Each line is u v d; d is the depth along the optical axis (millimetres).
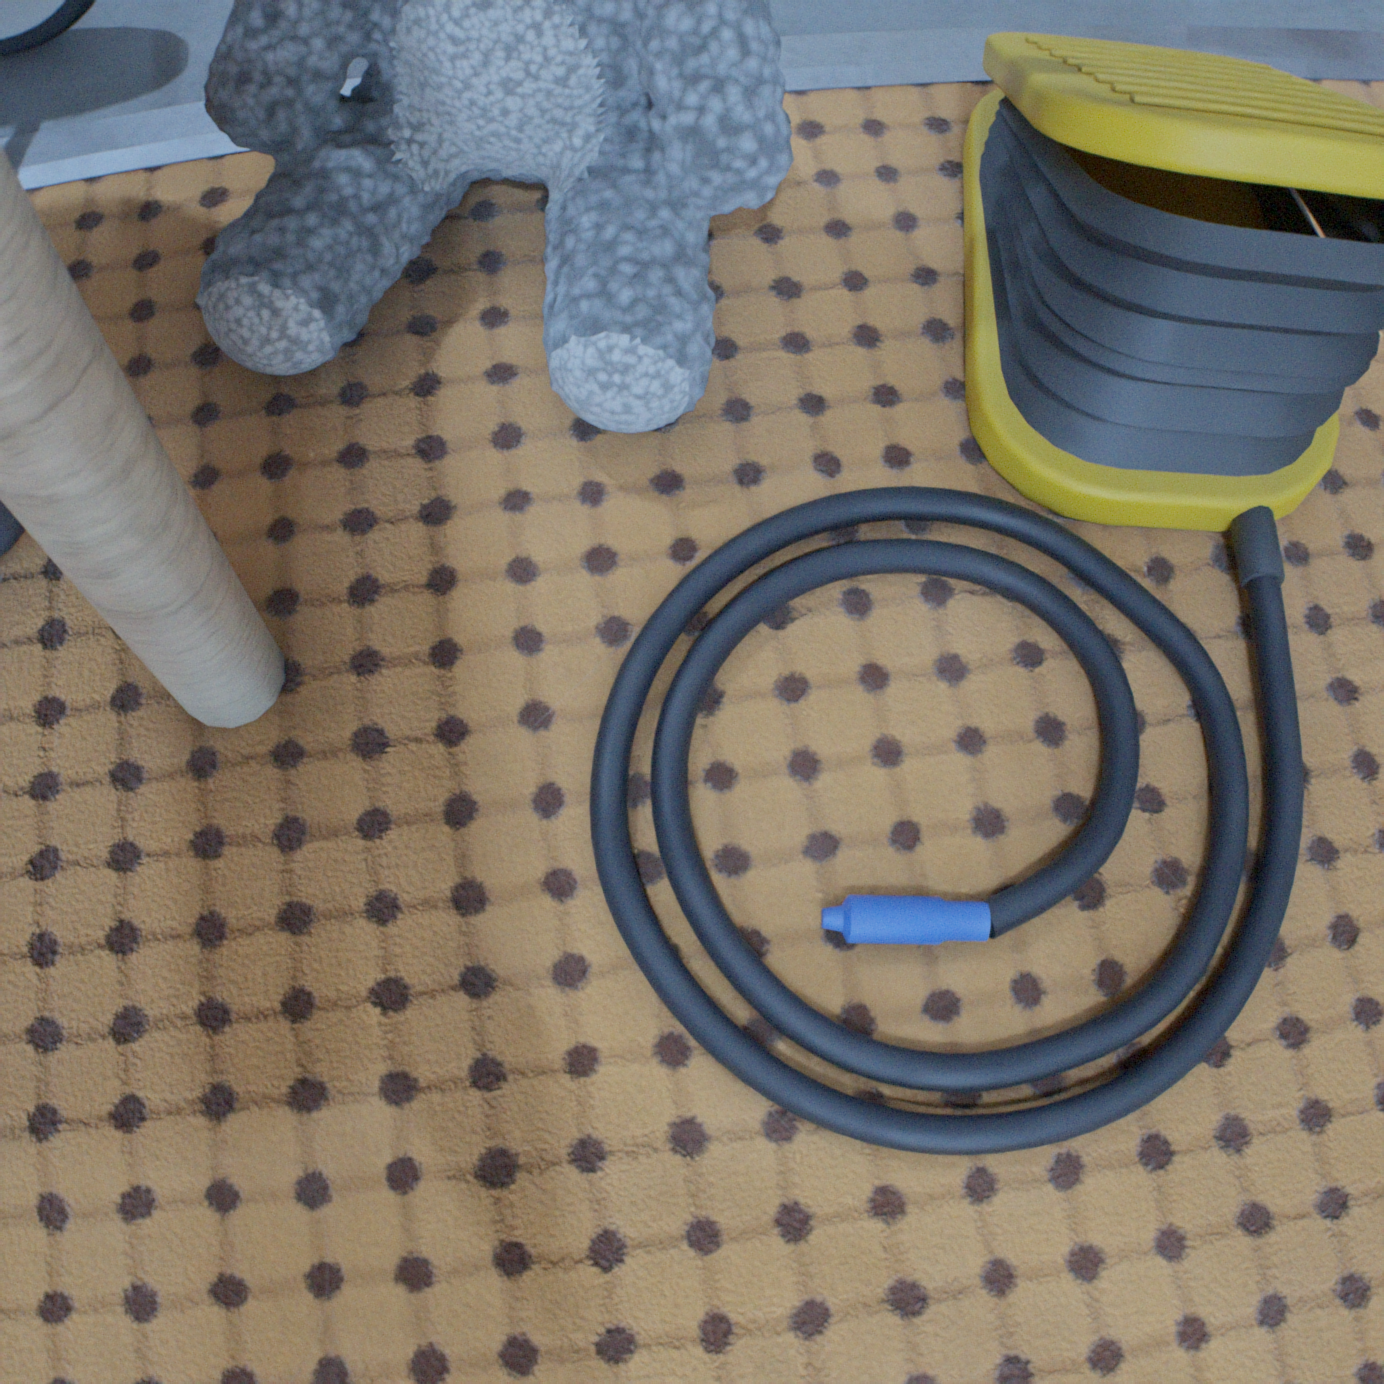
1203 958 395
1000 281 473
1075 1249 373
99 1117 379
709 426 475
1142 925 410
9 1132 376
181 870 409
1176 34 574
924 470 471
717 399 480
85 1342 354
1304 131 340
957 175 527
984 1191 379
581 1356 359
